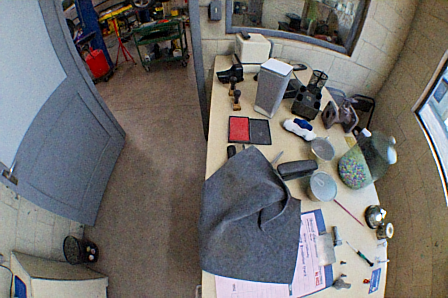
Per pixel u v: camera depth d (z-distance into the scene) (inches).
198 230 14.12
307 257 12.11
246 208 13.66
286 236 13.27
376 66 29.36
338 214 14.41
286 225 13.85
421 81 16.15
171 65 101.27
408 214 22.90
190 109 74.54
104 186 50.81
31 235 15.74
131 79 93.54
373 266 10.12
